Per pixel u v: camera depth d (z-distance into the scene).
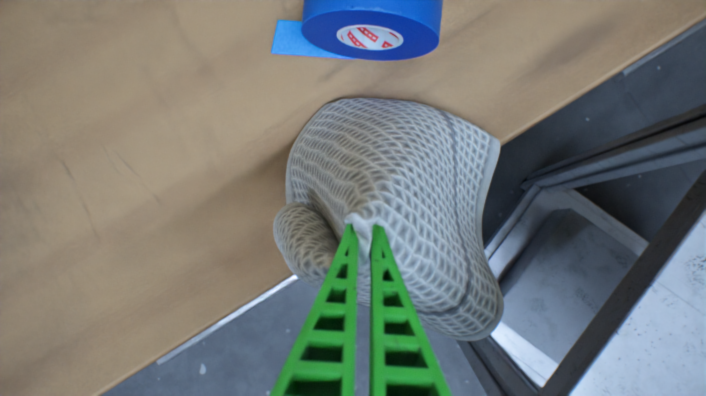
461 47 0.380
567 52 0.374
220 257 0.385
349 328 0.146
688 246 0.396
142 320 0.387
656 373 0.392
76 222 0.395
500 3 0.380
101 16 0.403
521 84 0.375
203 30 0.396
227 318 0.498
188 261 0.386
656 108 1.240
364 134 0.283
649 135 0.647
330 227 0.313
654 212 1.226
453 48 0.380
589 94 1.254
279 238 0.304
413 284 0.236
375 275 0.164
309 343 0.144
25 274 0.396
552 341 0.986
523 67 0.376
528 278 0.996
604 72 0.371
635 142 0.665
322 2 0.307
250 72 0.391
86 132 0.399
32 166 0.400
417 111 0.323
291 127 0.386
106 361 0.387
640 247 1.080
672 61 1.243
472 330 0.295
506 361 0.560
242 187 0.387
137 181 0.393
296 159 0.359
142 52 0.399
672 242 0.409
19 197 0.400
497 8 0.380
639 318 0.395
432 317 0.280
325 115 0.361
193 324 0.383
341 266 0.169
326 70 0.387
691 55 1.241
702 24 0.480
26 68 0.406
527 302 0.993
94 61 0.401
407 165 0.241
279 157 0.386
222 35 0.395
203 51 0.395
